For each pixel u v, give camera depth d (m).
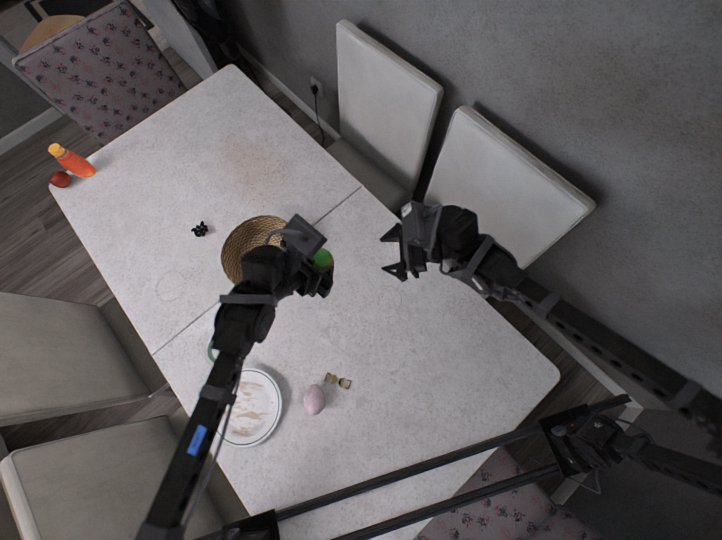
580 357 1.602
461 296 1.034
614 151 0.836
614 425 0.709
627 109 0.750
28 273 2.036
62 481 0.822
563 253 1.231
